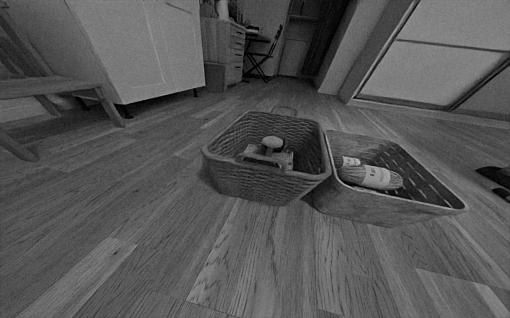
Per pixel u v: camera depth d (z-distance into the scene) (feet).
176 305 0.806
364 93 5.253
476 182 2.124
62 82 1.677
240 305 0.833
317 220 1.335
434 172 2.228
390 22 4.281
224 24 4.236
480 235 1.387
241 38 5.140
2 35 1.911
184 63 3.182
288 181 1.017
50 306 0.756
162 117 2.831
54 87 1.512
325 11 7.481
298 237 1.188
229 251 1.052
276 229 1.224
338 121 3.779
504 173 2.142
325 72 7.026
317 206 1.402
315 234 1.224
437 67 4.394
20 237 0.988
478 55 4.057
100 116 2.588
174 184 1.504
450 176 2.183
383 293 0.947
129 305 0.788
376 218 1.238
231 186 1.257
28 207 1.158
